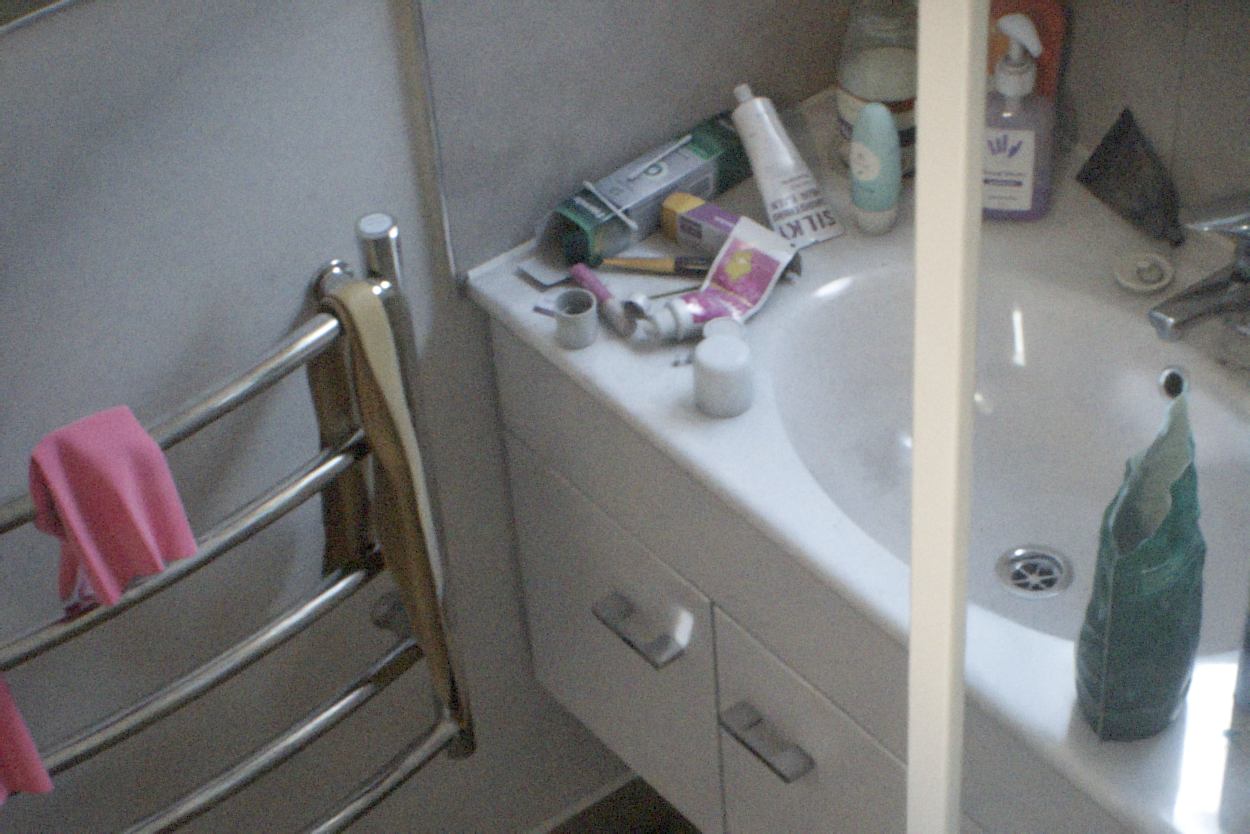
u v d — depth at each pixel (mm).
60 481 2003
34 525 2027
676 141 2379
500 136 2267
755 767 2403
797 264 2310
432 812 2738
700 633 2355
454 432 2447
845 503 2266
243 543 2361
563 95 2285
